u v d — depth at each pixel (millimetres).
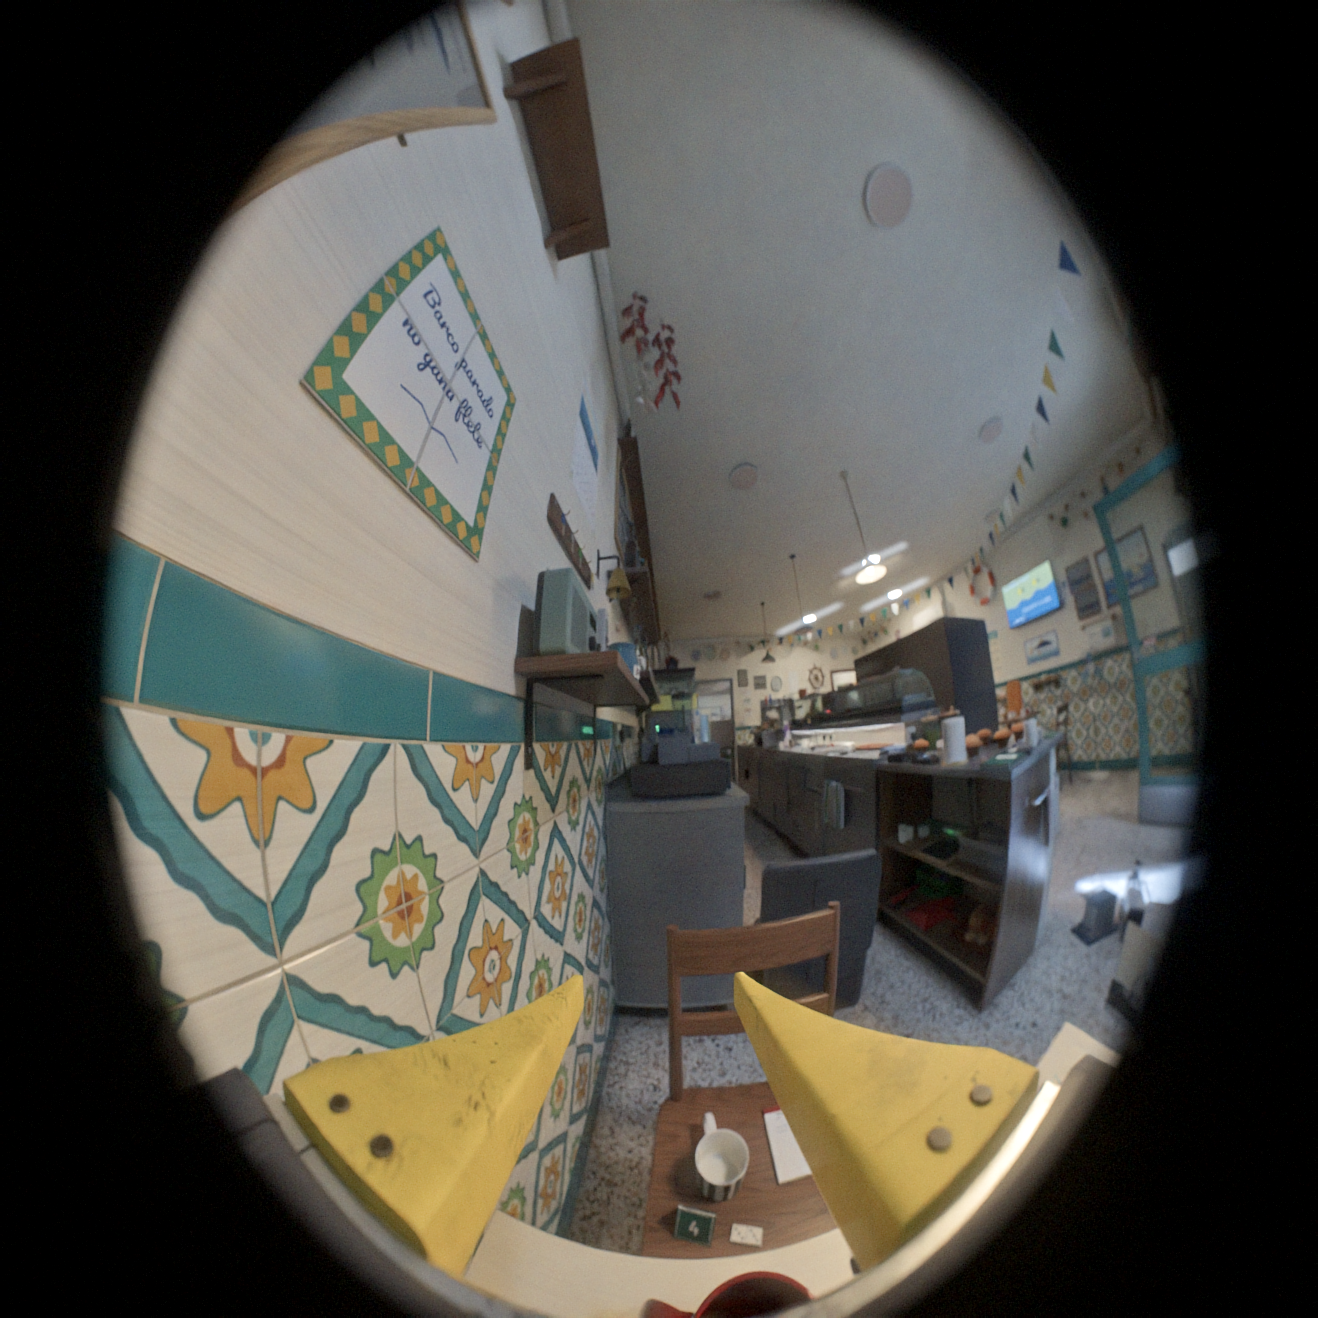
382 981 118
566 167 243
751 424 1805
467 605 331
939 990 501
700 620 5714
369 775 164
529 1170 158
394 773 196
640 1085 593
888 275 597
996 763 518
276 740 76
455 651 306
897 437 1536
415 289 130
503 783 401
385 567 189
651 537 3194
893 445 1621
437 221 111
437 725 266
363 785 155
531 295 386
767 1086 308
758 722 6436
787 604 4981
